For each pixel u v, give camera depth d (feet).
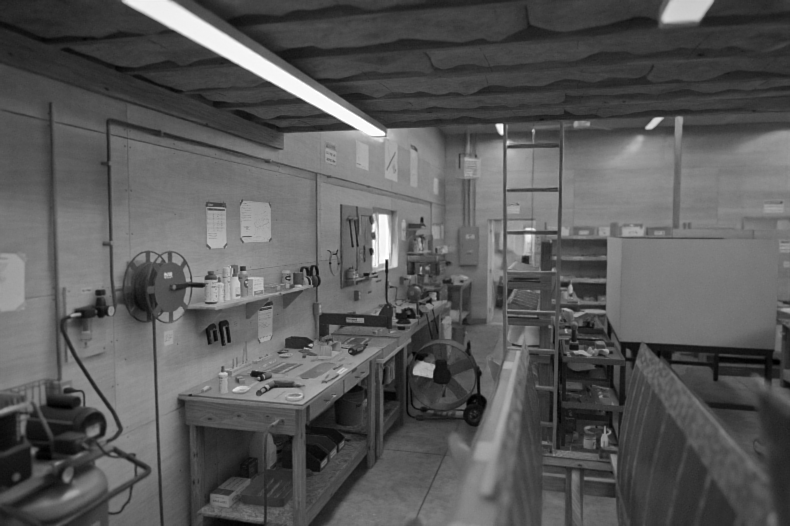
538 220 35.868
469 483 4.111
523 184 35.976
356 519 11.785
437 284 28.380
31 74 7.384
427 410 18.716
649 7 6.296
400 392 17.432
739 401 20.150
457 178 36.982
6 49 6.891
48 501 5.902
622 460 7.916
